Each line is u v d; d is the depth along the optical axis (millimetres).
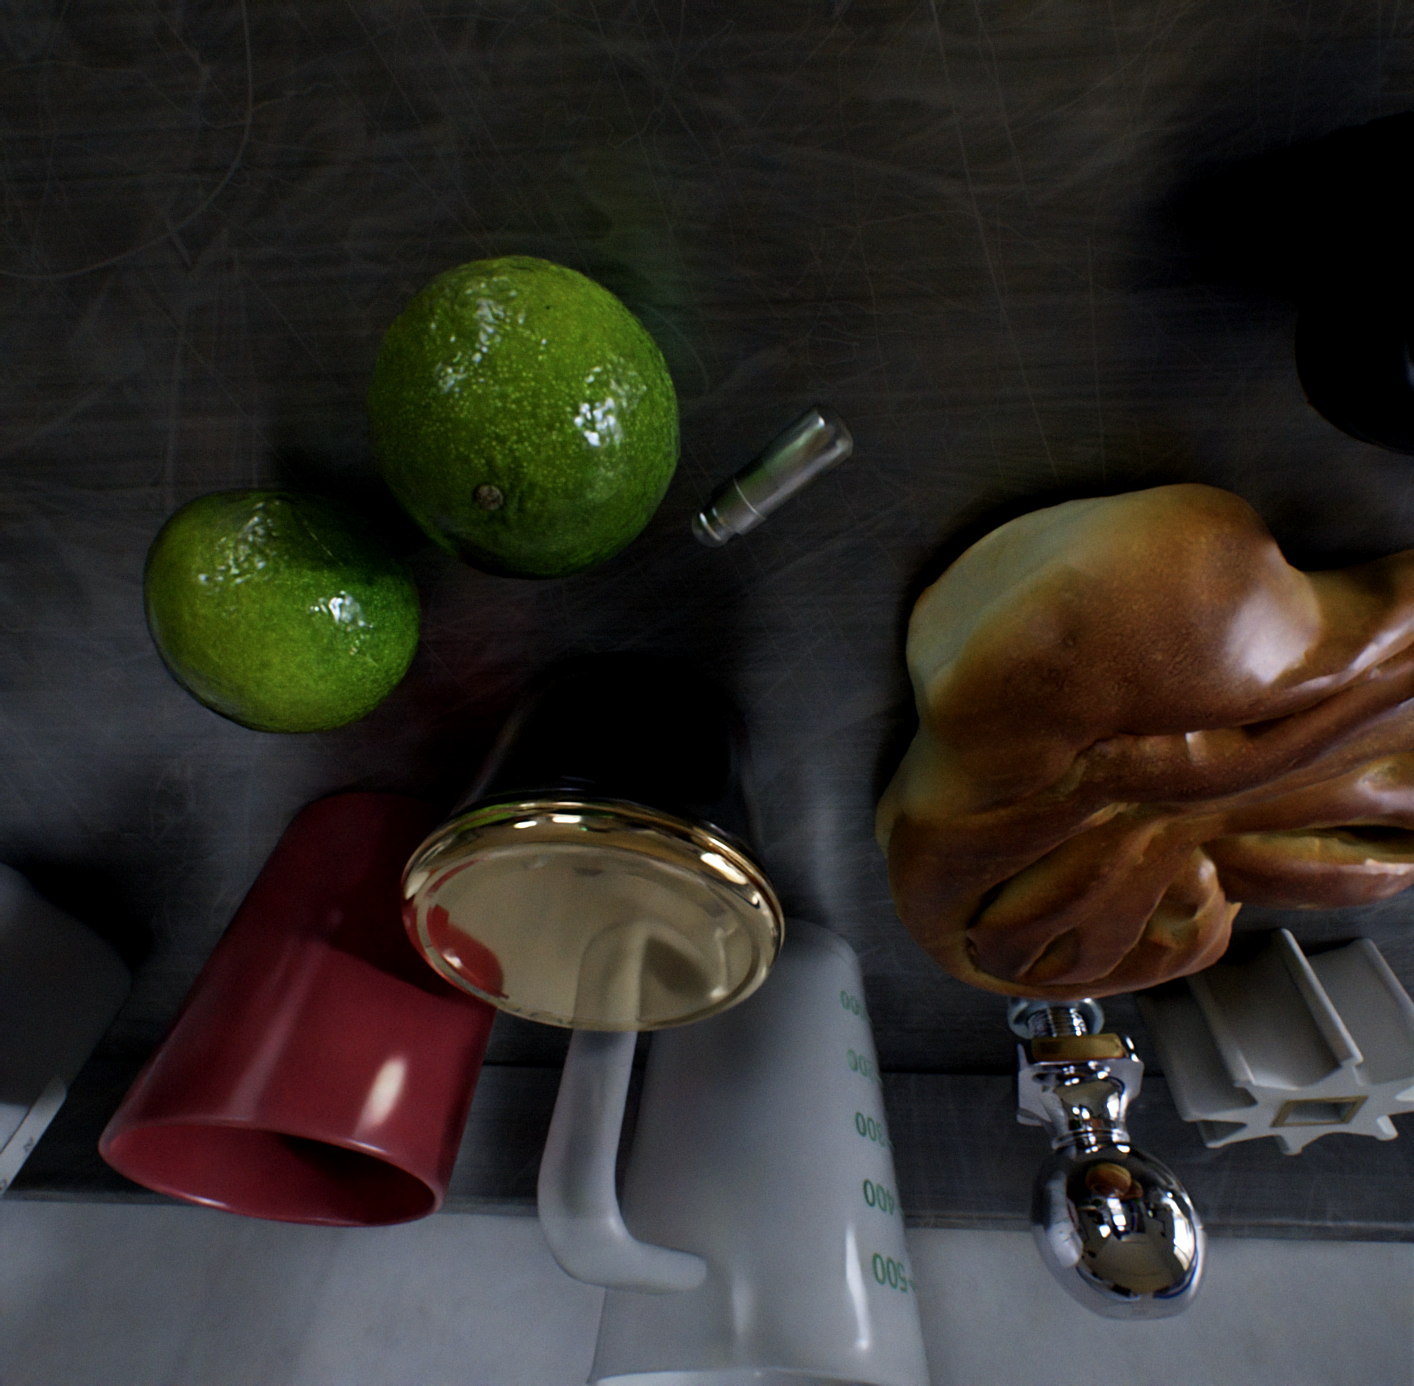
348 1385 332
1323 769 153
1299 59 114
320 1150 230
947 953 211
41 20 116
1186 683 142
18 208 133
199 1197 207
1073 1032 262
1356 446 152
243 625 136
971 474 159
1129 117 119
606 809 143
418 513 116
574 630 191
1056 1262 217
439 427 105
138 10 115
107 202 132
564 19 114
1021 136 121
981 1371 326
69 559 182
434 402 104
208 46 118
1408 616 149
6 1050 251
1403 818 163
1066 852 176
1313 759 150
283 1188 220
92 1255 373
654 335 143
